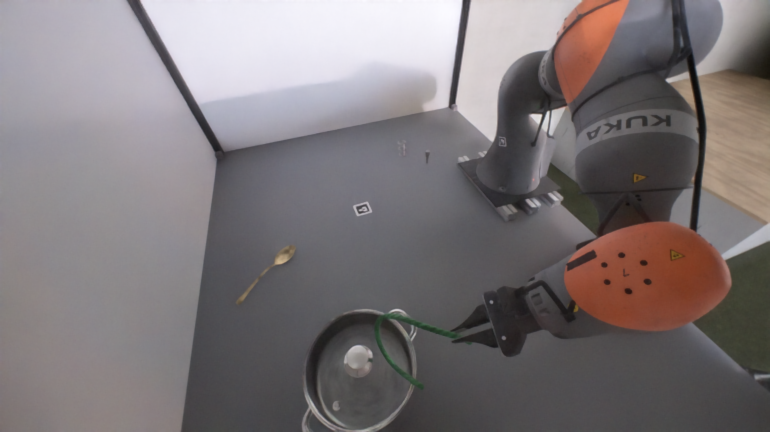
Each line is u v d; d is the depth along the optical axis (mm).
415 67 1399
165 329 666
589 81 414
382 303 815
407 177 1201
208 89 1176
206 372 705
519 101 835
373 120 1528
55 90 544
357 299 826
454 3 1254
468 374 683
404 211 1064
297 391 670
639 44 397
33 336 396
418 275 874
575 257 385
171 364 654
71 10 646
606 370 679
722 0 2046
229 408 651
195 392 676
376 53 1293
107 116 669
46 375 398
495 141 1006
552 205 1041
